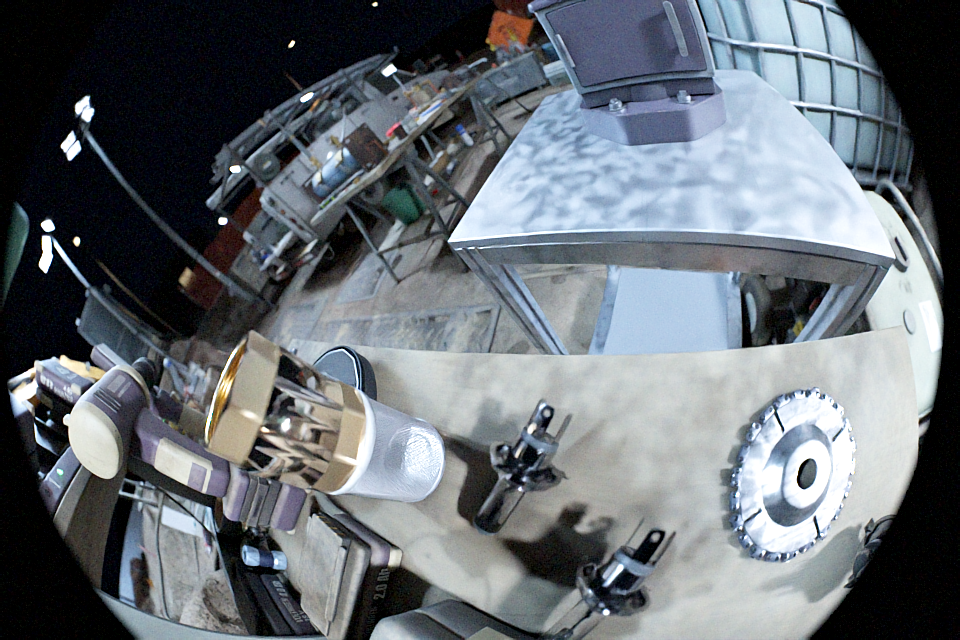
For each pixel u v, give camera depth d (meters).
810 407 0.057
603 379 0.151
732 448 0.084
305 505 0.218
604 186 0.261
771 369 0.087
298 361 0.119
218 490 0.149
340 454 0.112
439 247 2.167
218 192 2.706
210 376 1.777
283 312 4.270
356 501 0.191
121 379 0.102
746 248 0.151
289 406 0.097
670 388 0.124
